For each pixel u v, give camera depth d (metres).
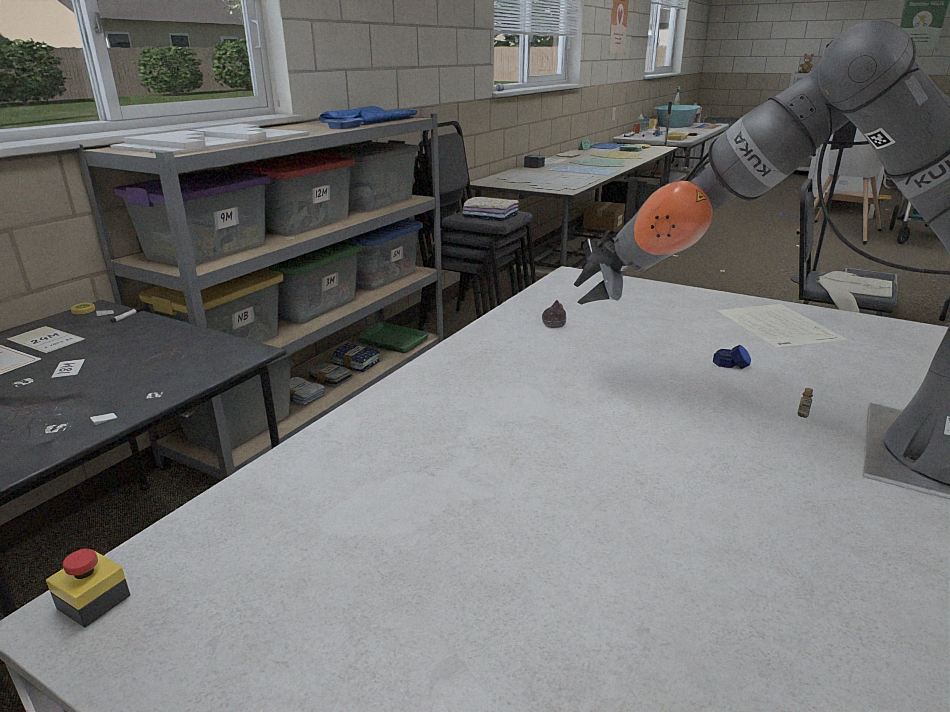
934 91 0.993
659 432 1.320
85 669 0.819
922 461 1.169
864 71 0.990
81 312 2.123
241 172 2.430
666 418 1.371
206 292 2.341
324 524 1.068
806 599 0.917
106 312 2.126
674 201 1.253
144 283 2.430
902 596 0.922
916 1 7.688
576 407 1.415
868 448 1.247
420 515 1.088
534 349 1.691
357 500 1.125
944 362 1.151
